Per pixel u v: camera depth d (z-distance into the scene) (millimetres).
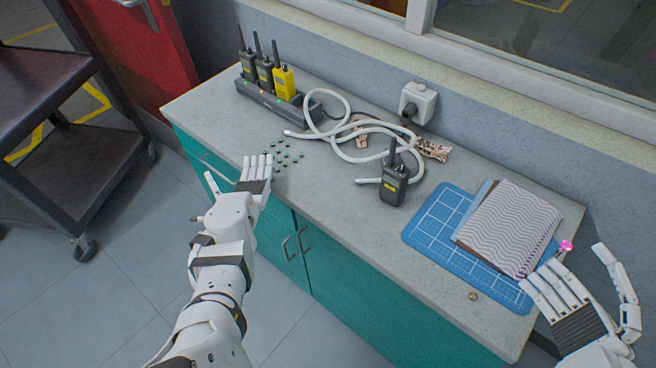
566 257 995
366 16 1030
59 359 1380
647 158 732
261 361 1364
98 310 1500
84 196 1647
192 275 565
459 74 932
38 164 1783
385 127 1026
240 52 1051
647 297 903
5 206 1618
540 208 811
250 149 979
